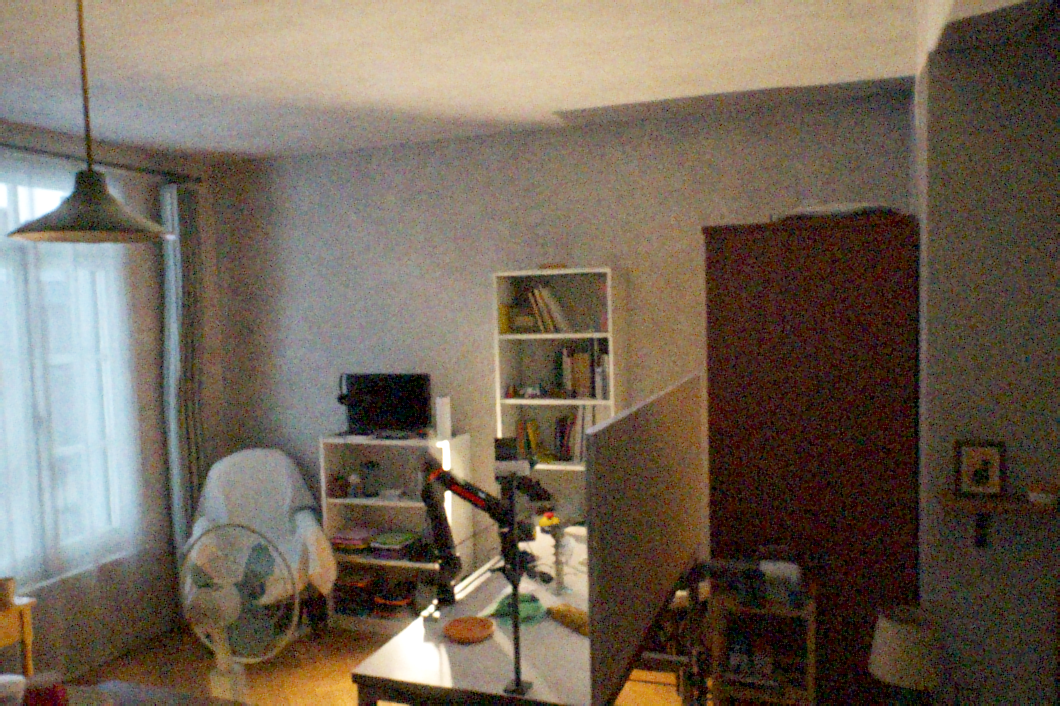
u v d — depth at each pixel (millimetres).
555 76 3312
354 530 4682
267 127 4084
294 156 4833
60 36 2656
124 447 4318
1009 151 2133
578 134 4262
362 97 3553
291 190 4857
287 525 4782
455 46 2885
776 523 2576
